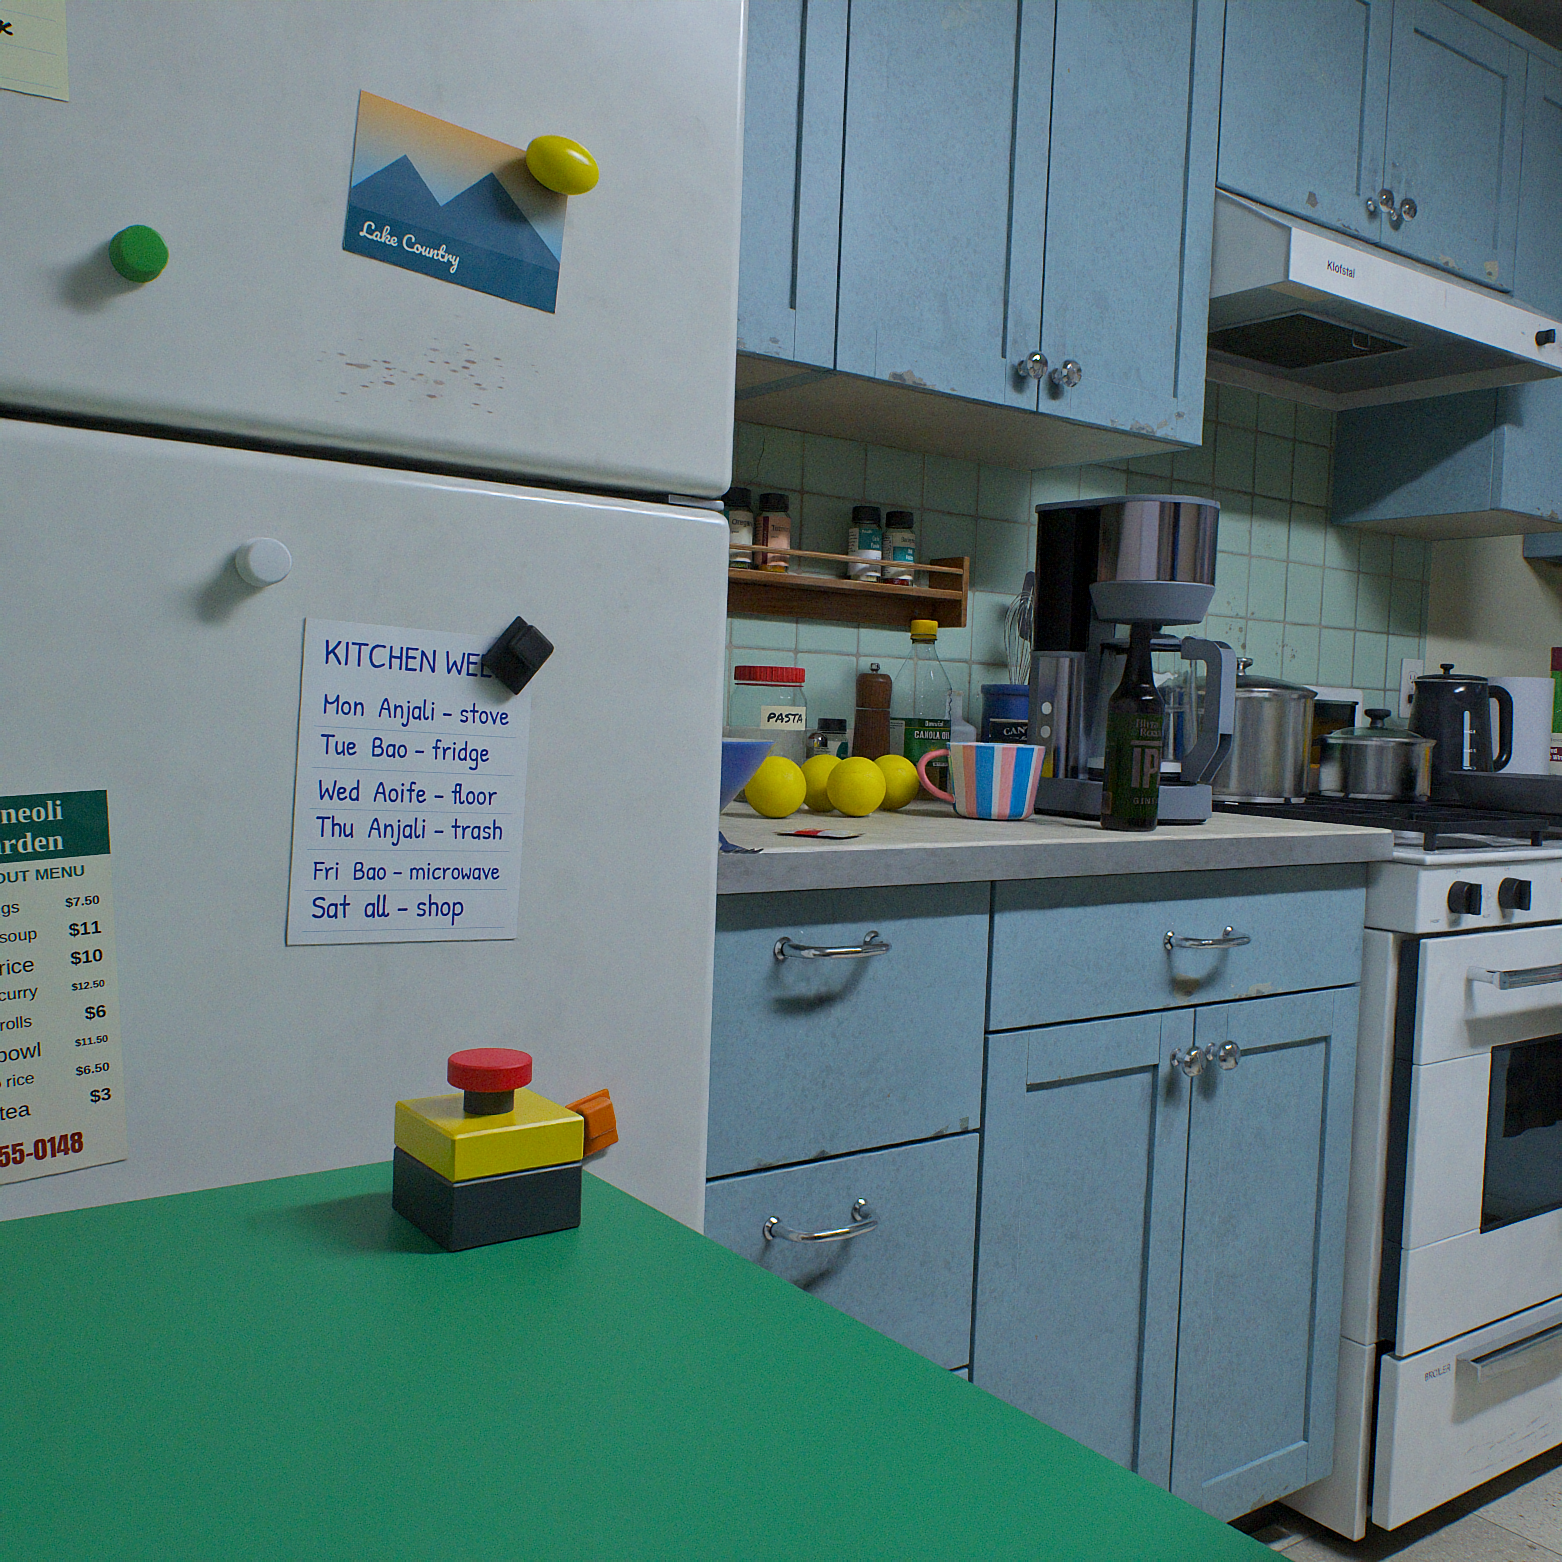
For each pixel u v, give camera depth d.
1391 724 2.888
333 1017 0.914
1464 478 2.525
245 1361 0.561
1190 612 1.714
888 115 1.687
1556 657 3.037
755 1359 0.579
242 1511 0.459
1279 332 2.298
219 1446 0.497
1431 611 2.949
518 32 0.944
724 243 1.044
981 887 1.443
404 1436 0.509
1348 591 2.778
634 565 1.018
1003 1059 1.475
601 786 1.014
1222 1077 1.680
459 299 0.933
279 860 0.889
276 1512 0.459
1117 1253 1.606
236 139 0.849
